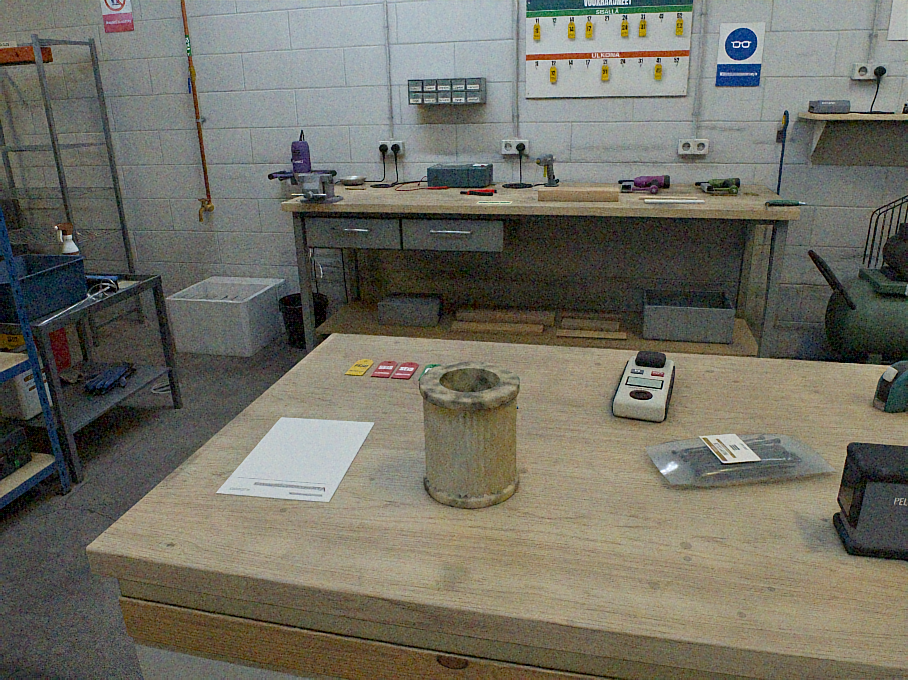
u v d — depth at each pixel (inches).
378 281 155.78
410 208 116.63
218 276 164.65
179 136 154.89
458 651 27.24
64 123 160.66
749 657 23.25
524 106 135.39
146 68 151.06
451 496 31.60
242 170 154.17
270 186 153.93
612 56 128.09
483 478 31.14
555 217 113.60
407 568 27.59
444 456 31.33
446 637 27.13
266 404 42.58
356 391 44.11
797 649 22.89
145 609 30.42
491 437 30.85
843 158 125.18
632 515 30.58
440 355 49.70
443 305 149.47
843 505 27.91
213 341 148.32
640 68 127.67
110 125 158.00
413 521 30.62
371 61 139.25
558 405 41.41
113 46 151.07
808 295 135.03
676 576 26.65
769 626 23.95
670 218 109.35
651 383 41.15
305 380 46.00
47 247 174.22
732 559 27.48
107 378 112.04
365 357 49.71
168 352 120.25
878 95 120.30
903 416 38.69
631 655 24.37
